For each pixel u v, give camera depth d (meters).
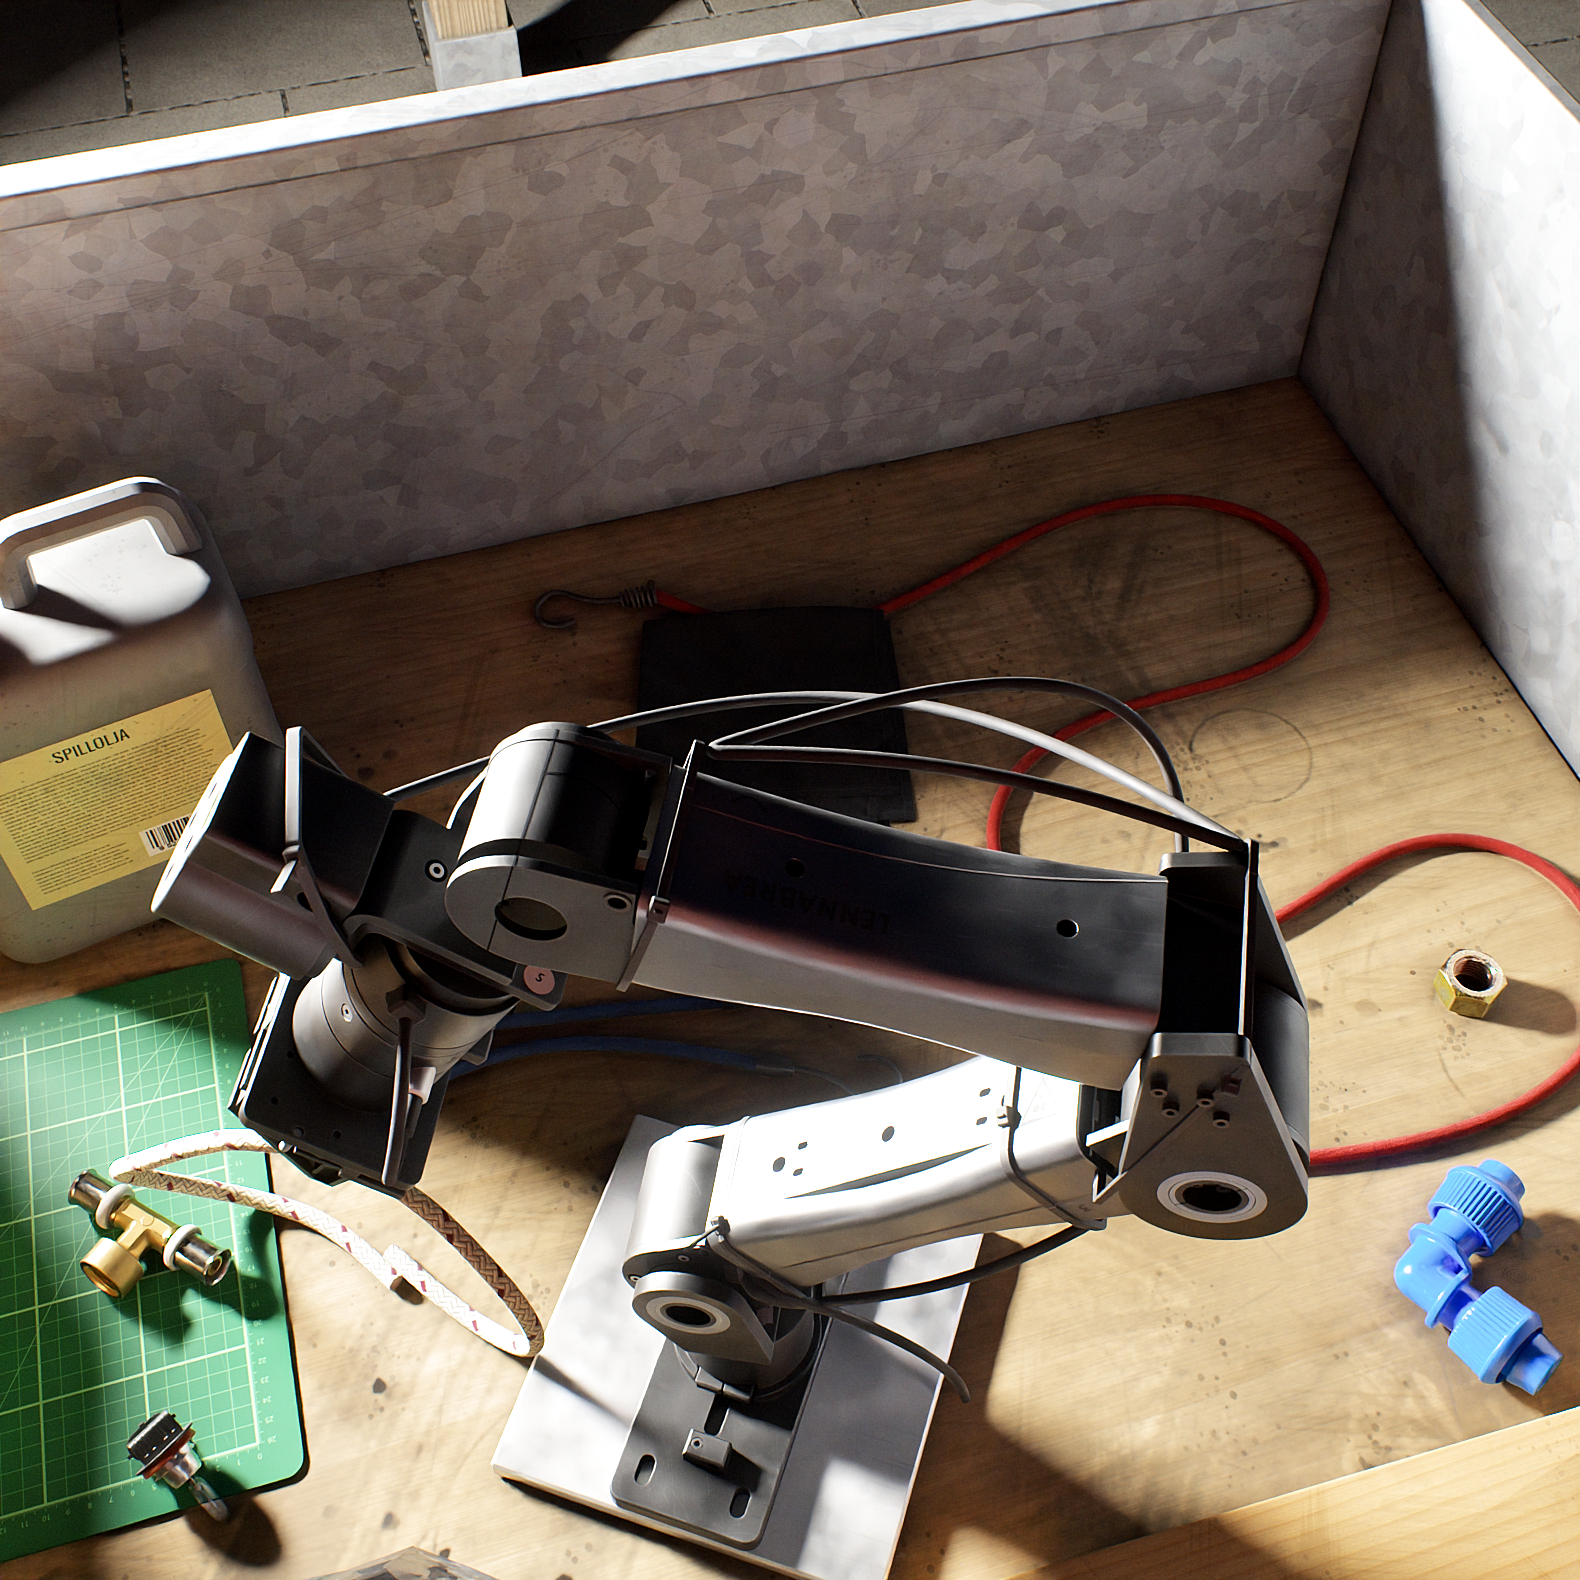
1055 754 1.154
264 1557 0.869
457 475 1.217
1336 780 1.140
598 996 1.052
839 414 1.272
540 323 1.145
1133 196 1.201
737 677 1.190
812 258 1.166
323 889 0.621
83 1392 0.915
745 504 1.292
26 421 1.094
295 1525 0.877
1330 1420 0.902
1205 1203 0.652
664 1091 1.015
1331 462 1.311
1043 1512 0.877
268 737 1.026
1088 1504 0.879
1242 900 0.628
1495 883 1.092
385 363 1.135
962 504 1.290
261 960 0.649
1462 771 1.143
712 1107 1.009
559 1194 0.979
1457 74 1.101
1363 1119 1.000
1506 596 1.174
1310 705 1.176
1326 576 1.244
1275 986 0.664
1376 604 1.228
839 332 1.217
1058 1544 0.868
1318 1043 1.028
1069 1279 0.947
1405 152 1.172
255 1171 0.986
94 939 1.067
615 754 0.612
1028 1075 0.696
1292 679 1.189
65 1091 1.016
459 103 1.025
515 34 2.357
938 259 1.195
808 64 1.054
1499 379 1.129
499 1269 0.835
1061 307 1.256
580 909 0.593
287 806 0.617
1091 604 1.231
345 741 1.167
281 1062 0.708
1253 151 1.202
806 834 0.611
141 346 1.078
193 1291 0.946
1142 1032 0.588
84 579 0.956
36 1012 1.047
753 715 1.170
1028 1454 0.894
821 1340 0.907
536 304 1.134
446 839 0.653
